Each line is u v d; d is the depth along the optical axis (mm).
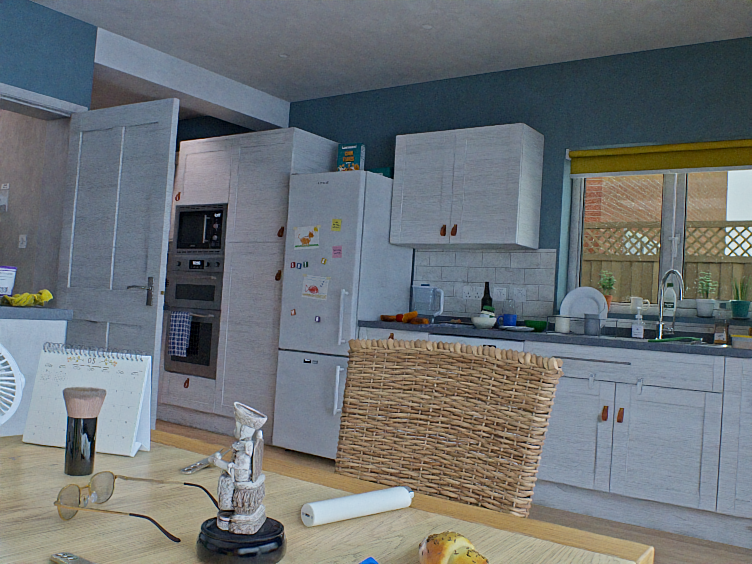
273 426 4708
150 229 3740
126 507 828
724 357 3239
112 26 4276
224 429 5187
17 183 4561
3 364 957
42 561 642
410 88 5068
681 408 3340
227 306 5157
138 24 4224
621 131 4182
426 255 4892
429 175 4550
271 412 4844
